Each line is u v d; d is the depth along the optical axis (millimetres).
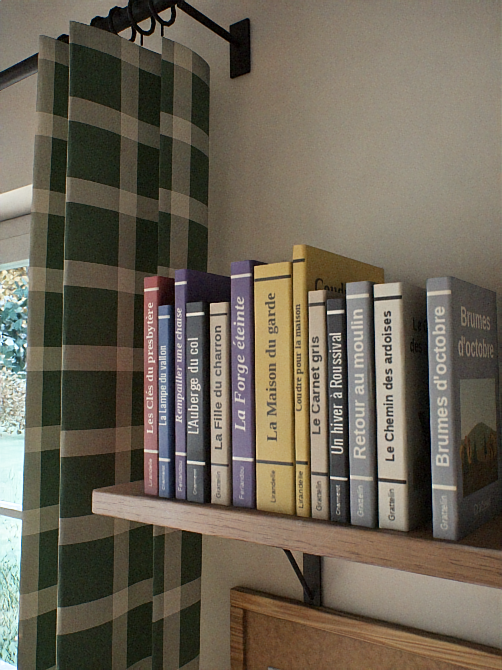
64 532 644
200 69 767
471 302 452
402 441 438
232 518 507
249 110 793
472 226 620
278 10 772
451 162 635
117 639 683
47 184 715
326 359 478
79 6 1008
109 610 674
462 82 632
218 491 533
